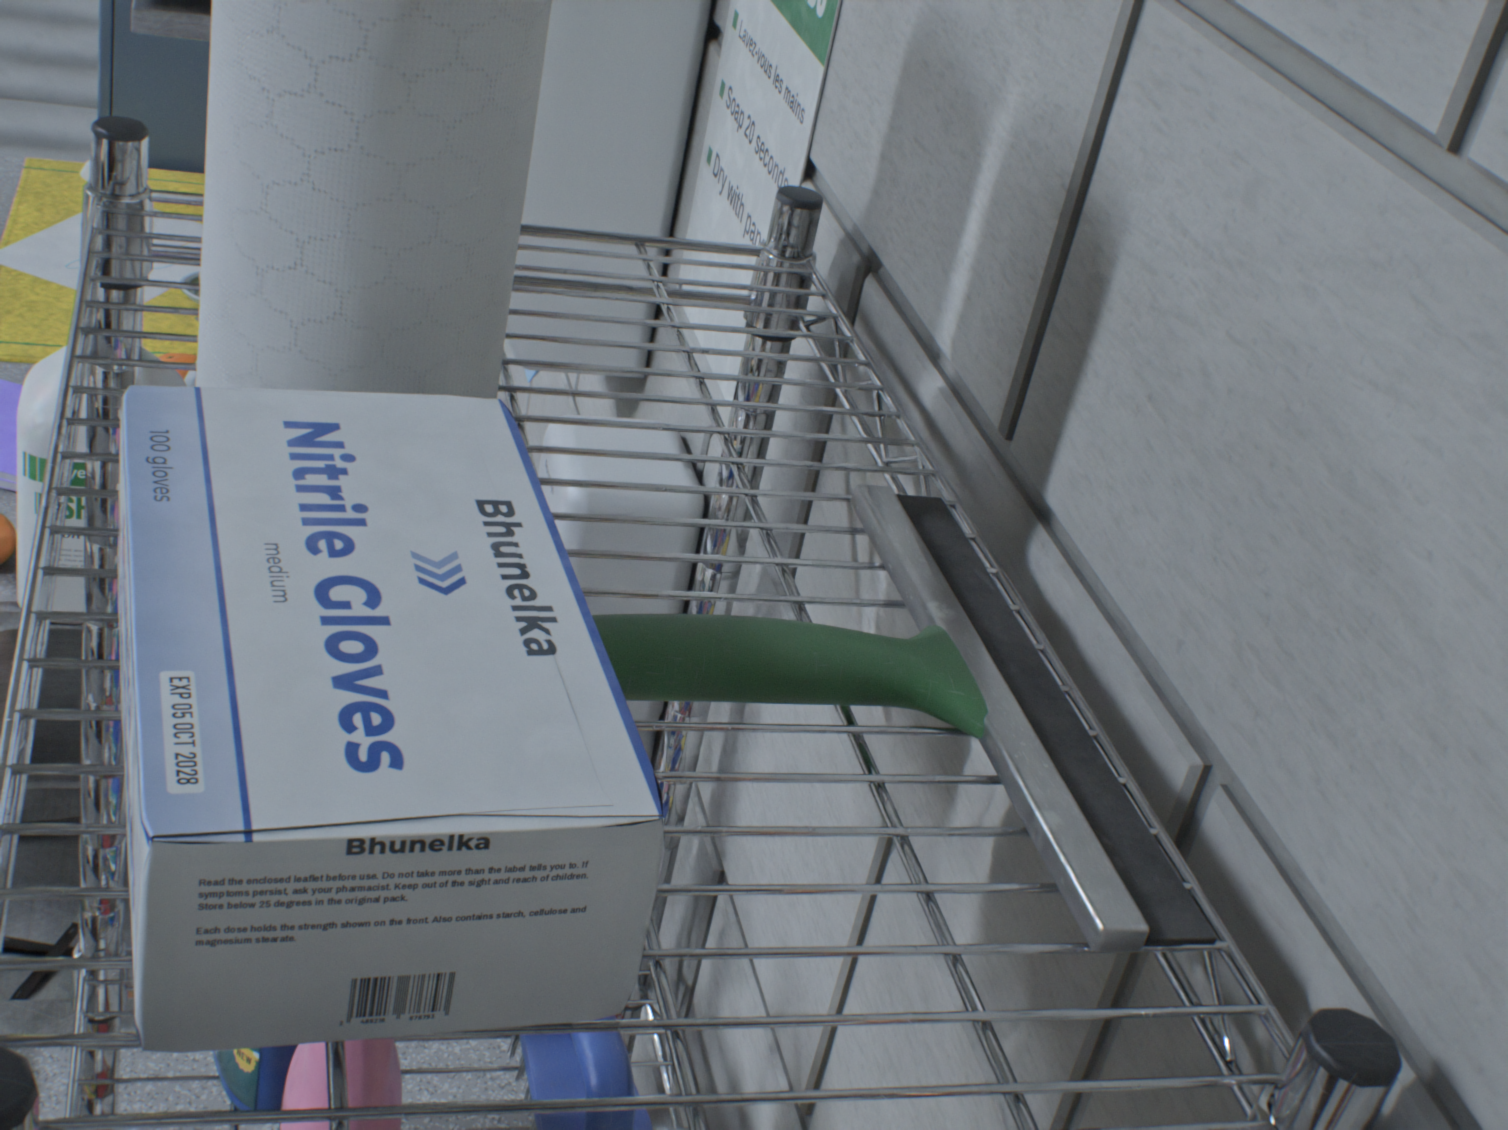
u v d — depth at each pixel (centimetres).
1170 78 64.5
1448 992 48.3
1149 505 64.4
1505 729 46.7
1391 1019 51.5
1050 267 73.0
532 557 52.6
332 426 56.9
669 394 130.0
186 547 49.8
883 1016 48.9
